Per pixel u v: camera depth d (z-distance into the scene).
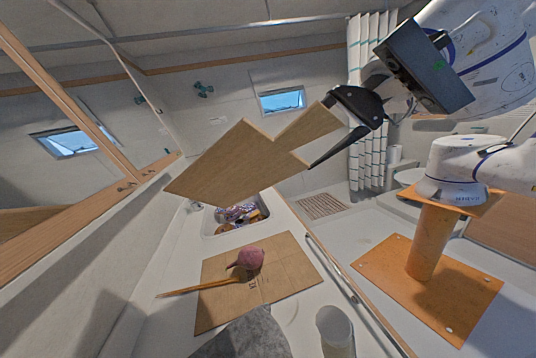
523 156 0.386
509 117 1.009
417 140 1.566
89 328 0.284
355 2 1.053
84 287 0.303
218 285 0.411
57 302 0.261
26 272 0.156
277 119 1.647
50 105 0.253
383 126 1.300
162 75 1.251
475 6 0.176
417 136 1.550
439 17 0.186
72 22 0.408
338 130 1.898
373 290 0.958
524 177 0.377
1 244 0.150
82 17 0.739
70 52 0.351
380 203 1.624
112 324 0.318
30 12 0.298
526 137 0.986
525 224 0.835
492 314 0.768
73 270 0.299
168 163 0.576
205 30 0.794
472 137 0.525
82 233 0.217
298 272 0.405
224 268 0.460
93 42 0.460
